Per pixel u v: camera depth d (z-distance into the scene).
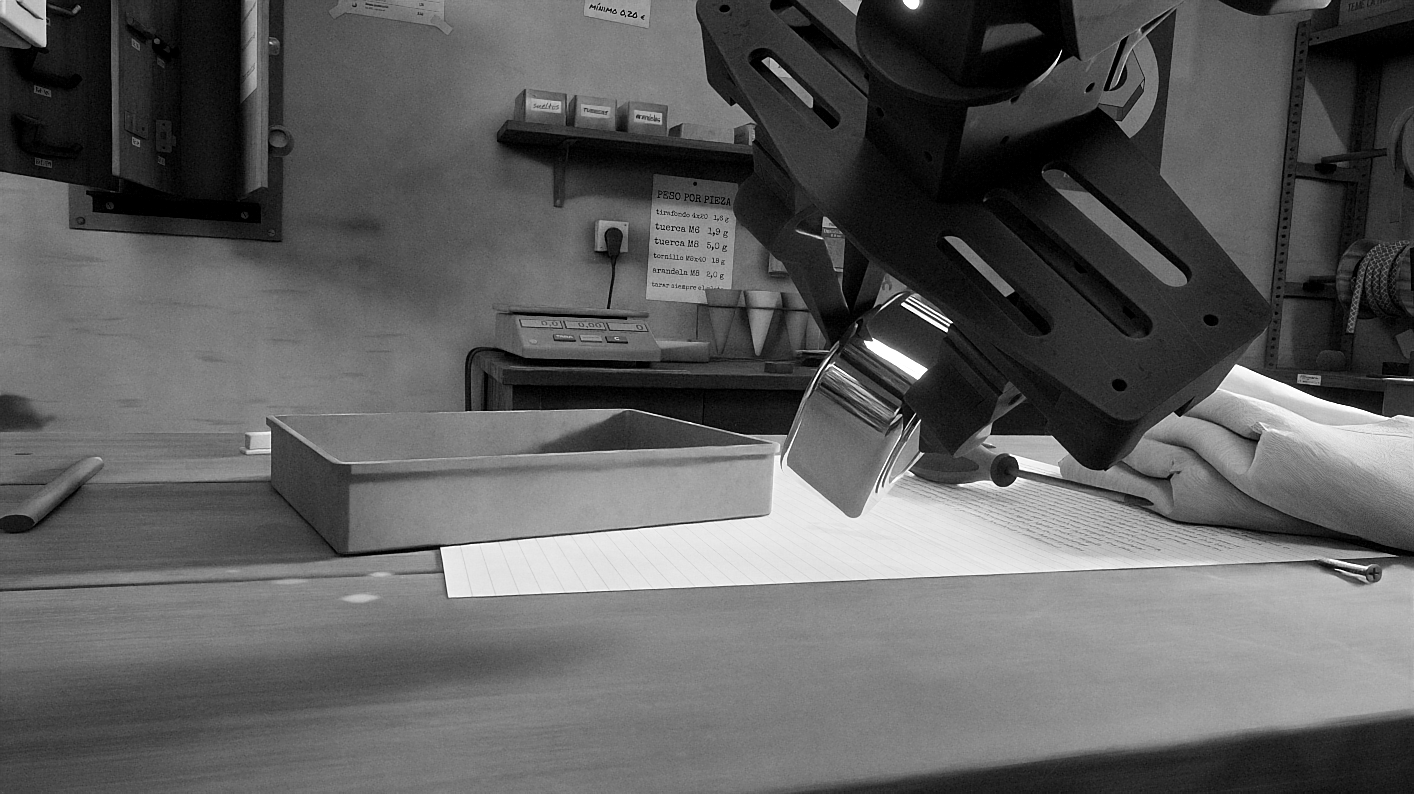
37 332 1.920
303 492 0.417
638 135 2.090
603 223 2.219
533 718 0.233
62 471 0.503
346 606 0.310
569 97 2.206
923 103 0.197
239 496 0.466
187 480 0.496
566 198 2.226
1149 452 0.534
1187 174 2.786
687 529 0.437
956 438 0.235
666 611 0.320
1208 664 0.294
